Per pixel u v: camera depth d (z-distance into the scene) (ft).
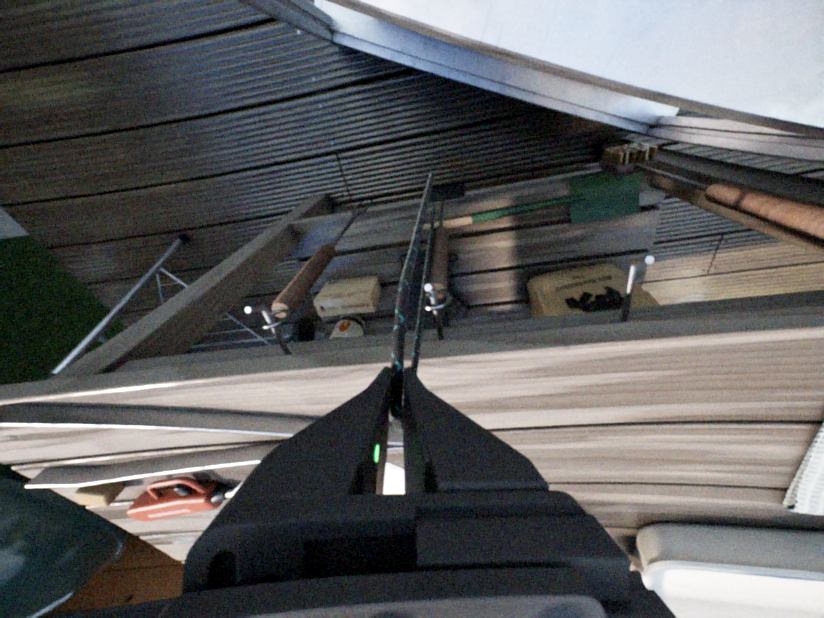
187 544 1.554
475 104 2.777
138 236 3.804
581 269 2.542
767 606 1.352
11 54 2.872
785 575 0.957
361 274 2.772
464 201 2.355
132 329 1.428
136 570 7.268
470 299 2.844
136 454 1.111
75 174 3.391
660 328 0.716
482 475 0.187
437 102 2.784
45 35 2.777
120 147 3.207
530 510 0.165
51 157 3.322
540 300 2.369
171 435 1.031
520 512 0.165
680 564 1.005
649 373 0.744
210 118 2.987
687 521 1.114
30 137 3.227
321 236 2.592
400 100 2.797
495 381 0.794
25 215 3.700
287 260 3.788
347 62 2.672
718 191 1.149
